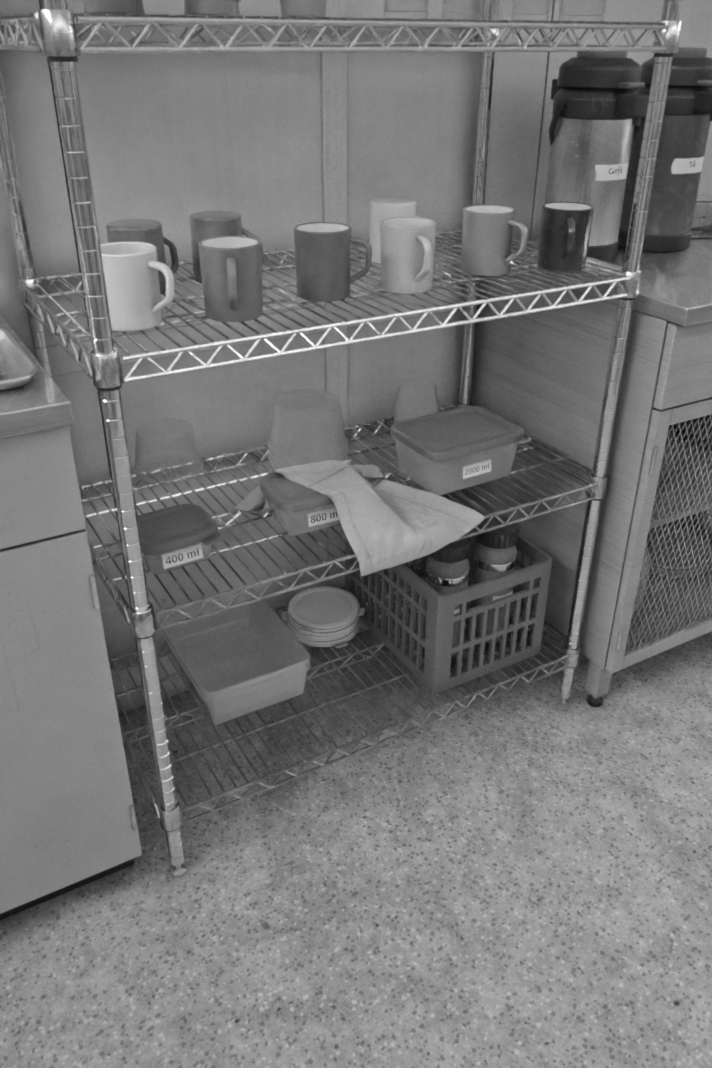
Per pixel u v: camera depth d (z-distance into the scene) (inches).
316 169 61.09
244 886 58.21
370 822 63.00
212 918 56.09
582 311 62.36
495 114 66.33
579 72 59.17
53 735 48.44
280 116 58.24
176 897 57.44
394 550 54.77
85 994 51.61
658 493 62.99
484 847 61.12
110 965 53.22
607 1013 50.79
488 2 60.55
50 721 47.94
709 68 62.21
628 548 64.31
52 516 42.81
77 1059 48.34
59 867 52.82
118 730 50.56
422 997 51.57
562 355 65.27
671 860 60.25
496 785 66.18
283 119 58.43
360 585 72.25
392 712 73.24
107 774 51.57
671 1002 51.39
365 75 59.94
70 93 35.41
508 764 68.09
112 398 41.86
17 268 54.15
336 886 58.25
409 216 56.43
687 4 70.81
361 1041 49.29
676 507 64.77
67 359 57.98
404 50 41.48
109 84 52.30
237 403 65.95
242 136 57.56
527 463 72.06
